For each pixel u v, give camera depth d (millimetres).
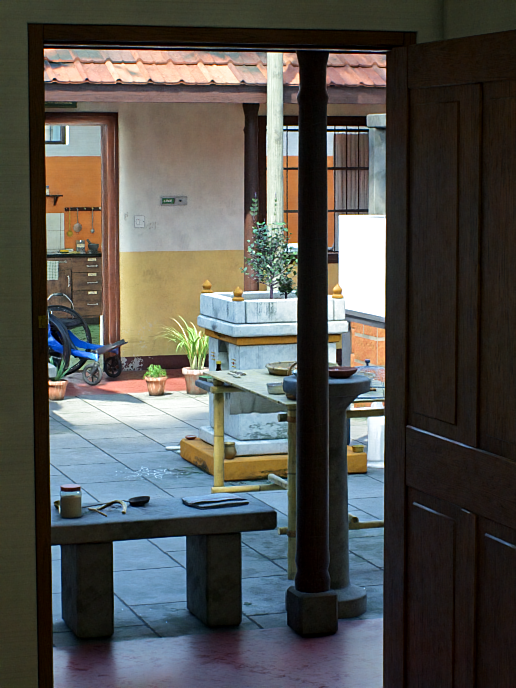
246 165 13696
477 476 4537
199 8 4762
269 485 8524
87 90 12774
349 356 10920
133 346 14948
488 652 4520
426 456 4826
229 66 13336
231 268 15154
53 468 10233
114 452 10789
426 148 4757
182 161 14922
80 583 6546
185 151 14922
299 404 6581
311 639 6575
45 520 4769
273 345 9933
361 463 10023
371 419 10212
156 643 6526
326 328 6555
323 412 6572
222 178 15048
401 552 5008
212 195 15035
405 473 4967
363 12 4911
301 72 6457
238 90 13133
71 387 13871
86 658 6330
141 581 7487
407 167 4876
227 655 6366
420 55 4763
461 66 4533
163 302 14993
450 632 4730
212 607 6718
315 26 4871
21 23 4615
